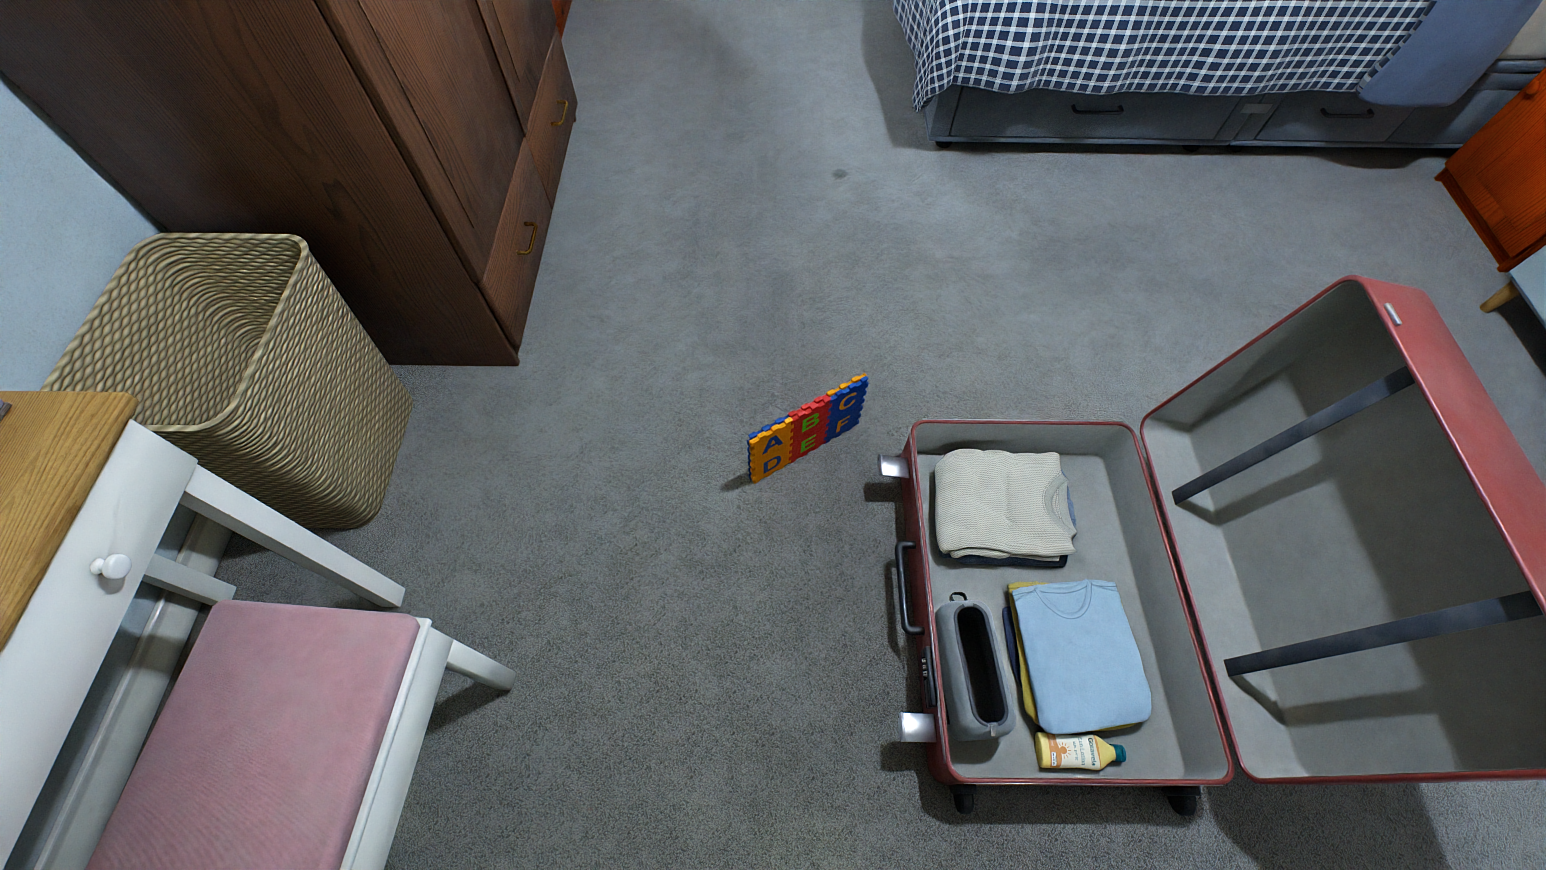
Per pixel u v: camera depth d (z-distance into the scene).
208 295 1.357
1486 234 1.957
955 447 1.568
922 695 1.320
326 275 1.305
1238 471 1.235
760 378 1.703
